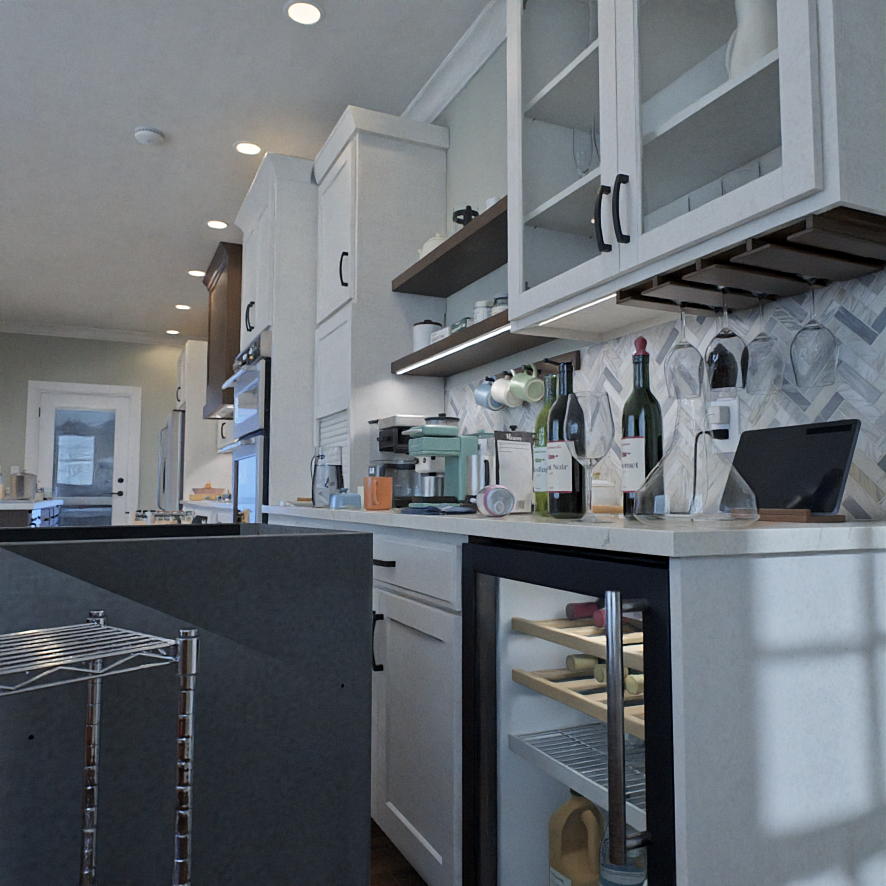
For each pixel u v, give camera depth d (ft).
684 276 4.562
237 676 3.848
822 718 3.291
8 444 24.443
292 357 11.101
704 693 3.019
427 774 5.295
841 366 4.616
